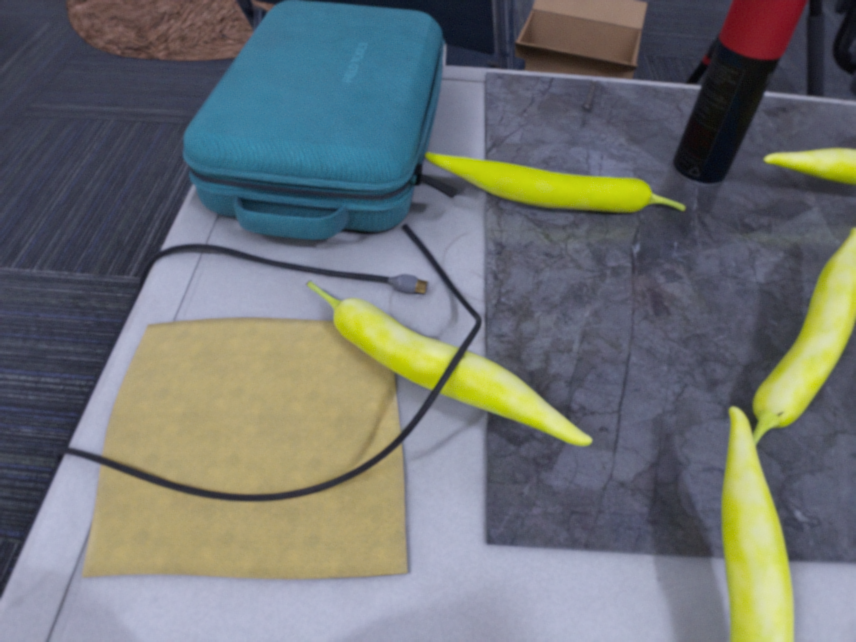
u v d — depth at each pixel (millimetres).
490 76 571
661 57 2174
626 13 1901
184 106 1858
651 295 400
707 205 462
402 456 321
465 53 1168
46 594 271
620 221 446
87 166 1657
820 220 457
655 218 450
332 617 272
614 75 1737
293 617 271
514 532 297
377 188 390
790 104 565
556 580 285
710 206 461
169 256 411
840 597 283
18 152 1691
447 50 1173
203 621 268
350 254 418
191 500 302
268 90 418
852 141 530
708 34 2316
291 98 412
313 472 315
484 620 273
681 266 418
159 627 265
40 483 1075
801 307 398
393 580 283
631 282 407
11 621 263
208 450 320
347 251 420
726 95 423
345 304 356
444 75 575
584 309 390
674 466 322
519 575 286
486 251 425
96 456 306
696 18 2405
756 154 509
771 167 498
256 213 390
